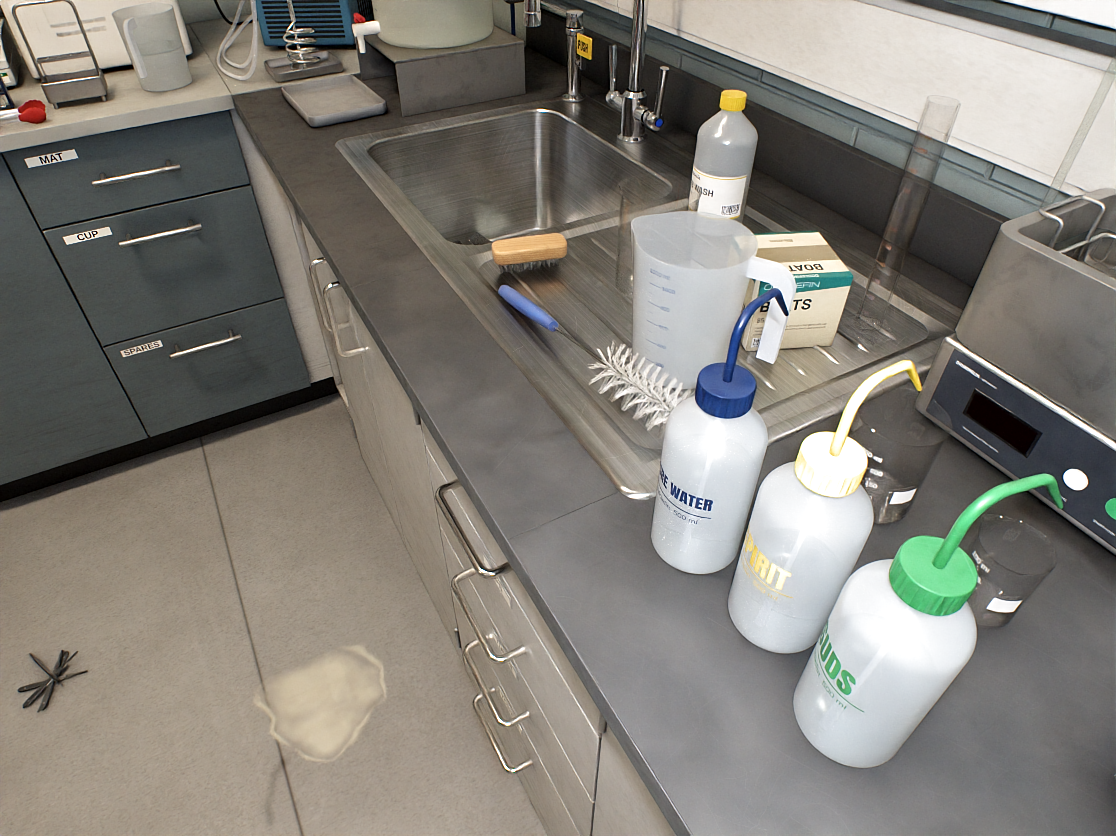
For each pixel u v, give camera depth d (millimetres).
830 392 718
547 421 692
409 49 1307
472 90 1356
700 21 1096
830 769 446
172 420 1830
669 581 554
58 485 1843
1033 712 471
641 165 1145
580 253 943
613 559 570
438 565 1211
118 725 1368
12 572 1637
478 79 1349
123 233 1510
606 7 1300
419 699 1409
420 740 1348
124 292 1583
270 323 1804
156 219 1526
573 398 714
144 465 1896
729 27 1047
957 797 432
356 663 1467
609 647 512
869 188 955
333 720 1377
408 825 1236
